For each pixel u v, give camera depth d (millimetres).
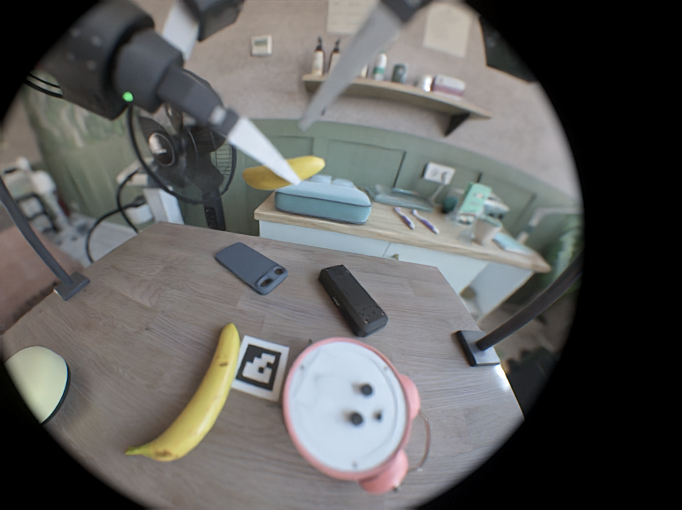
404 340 197
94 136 1073
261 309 240
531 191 496
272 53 547
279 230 518
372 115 610
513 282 419
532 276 727
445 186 676
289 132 734
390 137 633
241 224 1137
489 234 361
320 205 424
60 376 92
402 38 397
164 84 83
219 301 247
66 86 64
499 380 122
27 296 425
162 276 279
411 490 62
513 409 86
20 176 944
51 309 175
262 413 131
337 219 432
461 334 184
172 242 374
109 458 68
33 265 455
